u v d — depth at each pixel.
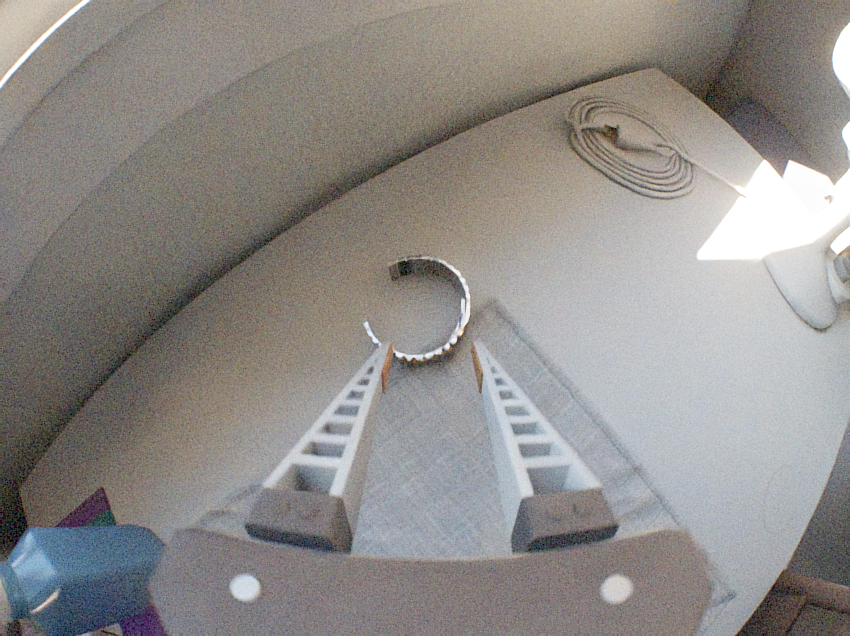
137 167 0.146
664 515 0.175
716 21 0.346
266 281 0.244
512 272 0.240
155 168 0.156
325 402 0.212
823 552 0.173
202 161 0.179
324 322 0.231
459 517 0.185
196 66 0.117
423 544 0.180
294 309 0.235
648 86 0.340
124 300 0.206
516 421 0.102
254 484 0.193
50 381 0.180
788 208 0.232
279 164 0.225
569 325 0.225
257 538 0.063
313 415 0.210
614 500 0.183
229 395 0.215
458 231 0.253
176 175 0.172
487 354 0.154
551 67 0.300
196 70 0.119
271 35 0.130
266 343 0.227
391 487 0.193
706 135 0.307
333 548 0.062
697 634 0.133
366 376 0.133
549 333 0.224
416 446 0.201
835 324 0.213
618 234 0.250
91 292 0.175
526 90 0.315
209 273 0.259
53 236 0.123
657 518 0.175
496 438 0.105
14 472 0.172
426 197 0.265
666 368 0.211
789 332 0.214
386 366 0.147
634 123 0.304
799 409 0.188
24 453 0.180
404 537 0.182
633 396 0.206
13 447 0.162
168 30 0.089
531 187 0.267
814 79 0.309
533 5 0.211
